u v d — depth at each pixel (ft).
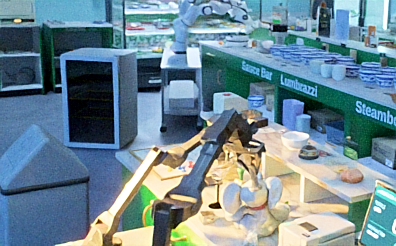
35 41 24.716
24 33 24.934
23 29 24.888
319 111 18.330
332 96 15.655
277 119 18.180
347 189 6.864
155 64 25.497
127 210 9.213
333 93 15.606
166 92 22.621
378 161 15.367
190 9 20.012
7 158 10.314
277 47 19.540
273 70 18.106
